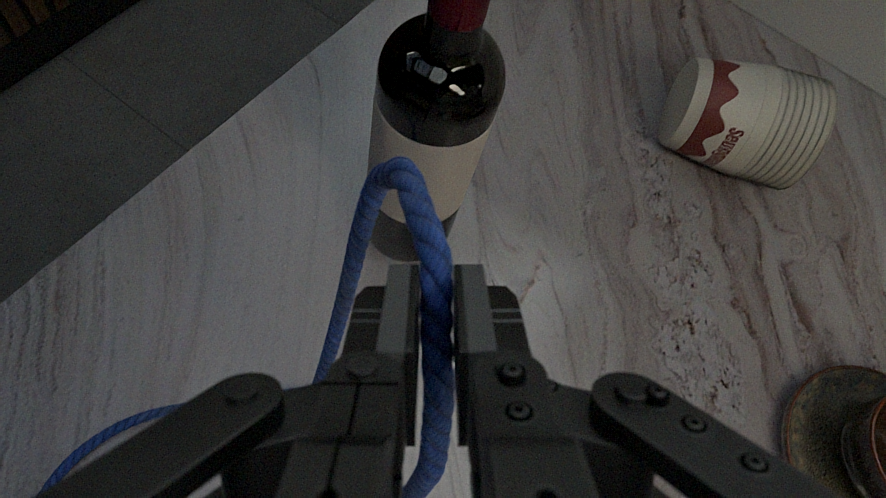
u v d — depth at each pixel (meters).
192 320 0.467
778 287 0.557
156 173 1.512
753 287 0.553
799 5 0.670
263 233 0.506
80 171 1.484
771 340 0.533
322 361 0.300
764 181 0.560
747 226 0.581
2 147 1.481
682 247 0.560
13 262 1.368
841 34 0.664
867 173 0.632
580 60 0.640
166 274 0.479
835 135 0.648
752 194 0.598
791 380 0.519
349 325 0.121
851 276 0.574
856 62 0.675
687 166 0.601
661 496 0.100
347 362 0.101
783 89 0.519
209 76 1.656
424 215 0.138
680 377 0.506
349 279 0.234
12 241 1.388
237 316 0.473
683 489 0.081
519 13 0.656
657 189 0.584
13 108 1.529
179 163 0.521
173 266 0.483
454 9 0.286
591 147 0.593
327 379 0.097
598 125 0.606
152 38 1.681
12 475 0.406
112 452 0.083
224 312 0.473
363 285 0.499
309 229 0.513
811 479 0.078
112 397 0.436
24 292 0.457
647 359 0.508
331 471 0.073
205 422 0.088
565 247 0.542
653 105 0.628
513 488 0.071
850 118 0.662
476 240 0.532
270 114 0.556
